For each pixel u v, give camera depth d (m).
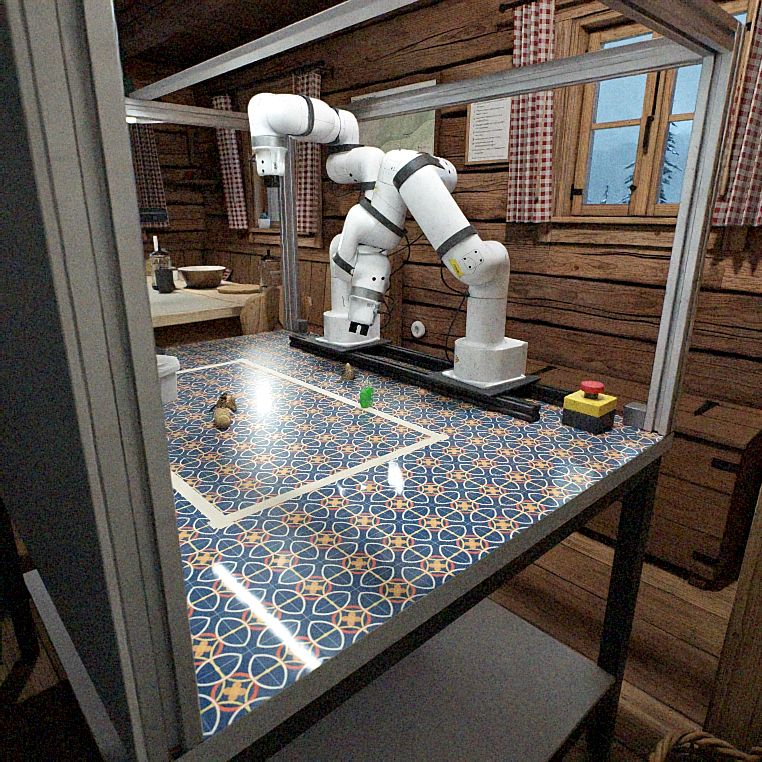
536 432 0.968
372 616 0.527
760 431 1.621
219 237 4.188
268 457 0.865
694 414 1.738
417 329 2.858
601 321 2.135
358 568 0.597
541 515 0.703
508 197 2.175
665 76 1.853
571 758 1.189
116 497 0.316
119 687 0.361
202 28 3.298
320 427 0.986
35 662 1.435
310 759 0.942
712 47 0.753
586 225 2.078
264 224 3.677
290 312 1.760
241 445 0.908
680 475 1.689
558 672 1.122
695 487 1.663
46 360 0.322
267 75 3.354
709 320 1.856
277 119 1.109
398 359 1.420
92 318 0.286
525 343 1.146
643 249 1.966
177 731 0.395
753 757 0.867
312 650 0.485
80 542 0.360
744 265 1.753
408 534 0.660
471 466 0.838
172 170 4.054
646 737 1.238
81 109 0.269
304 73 2.925
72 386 0.287
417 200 0.992
